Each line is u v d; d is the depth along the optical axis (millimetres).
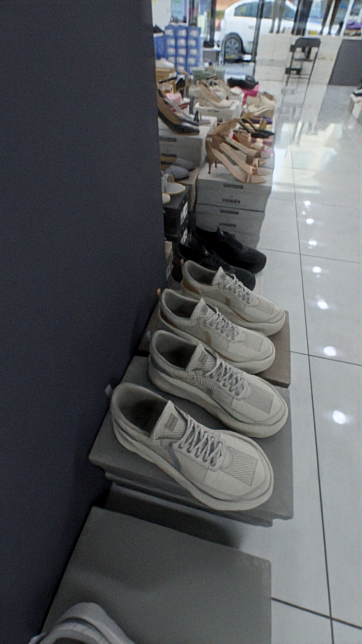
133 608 408
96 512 488
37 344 276
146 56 391
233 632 394
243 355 513
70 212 288
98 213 343
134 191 438
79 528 477
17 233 225
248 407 435
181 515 586
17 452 277
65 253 293
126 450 445
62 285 298
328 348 901
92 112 293
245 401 438
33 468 309
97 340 408
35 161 229
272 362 528
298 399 775
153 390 520
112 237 393
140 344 594
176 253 757
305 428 719
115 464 431
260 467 375
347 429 719
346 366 854
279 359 574
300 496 614
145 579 430
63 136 257
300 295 1078
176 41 3725
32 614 370
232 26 7451
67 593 418
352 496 616
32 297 256
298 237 1380
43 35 214
